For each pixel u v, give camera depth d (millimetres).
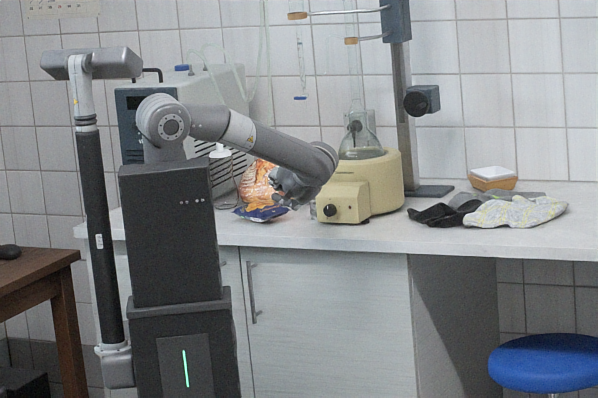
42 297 4300
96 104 4700
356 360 3781
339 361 3805
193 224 3134
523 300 4194
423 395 3759
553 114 4019
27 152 4875
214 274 3161
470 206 3793
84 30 4653
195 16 4456
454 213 3725
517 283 4190
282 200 3646
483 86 4092
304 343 3840
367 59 4233
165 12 4501
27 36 4763
